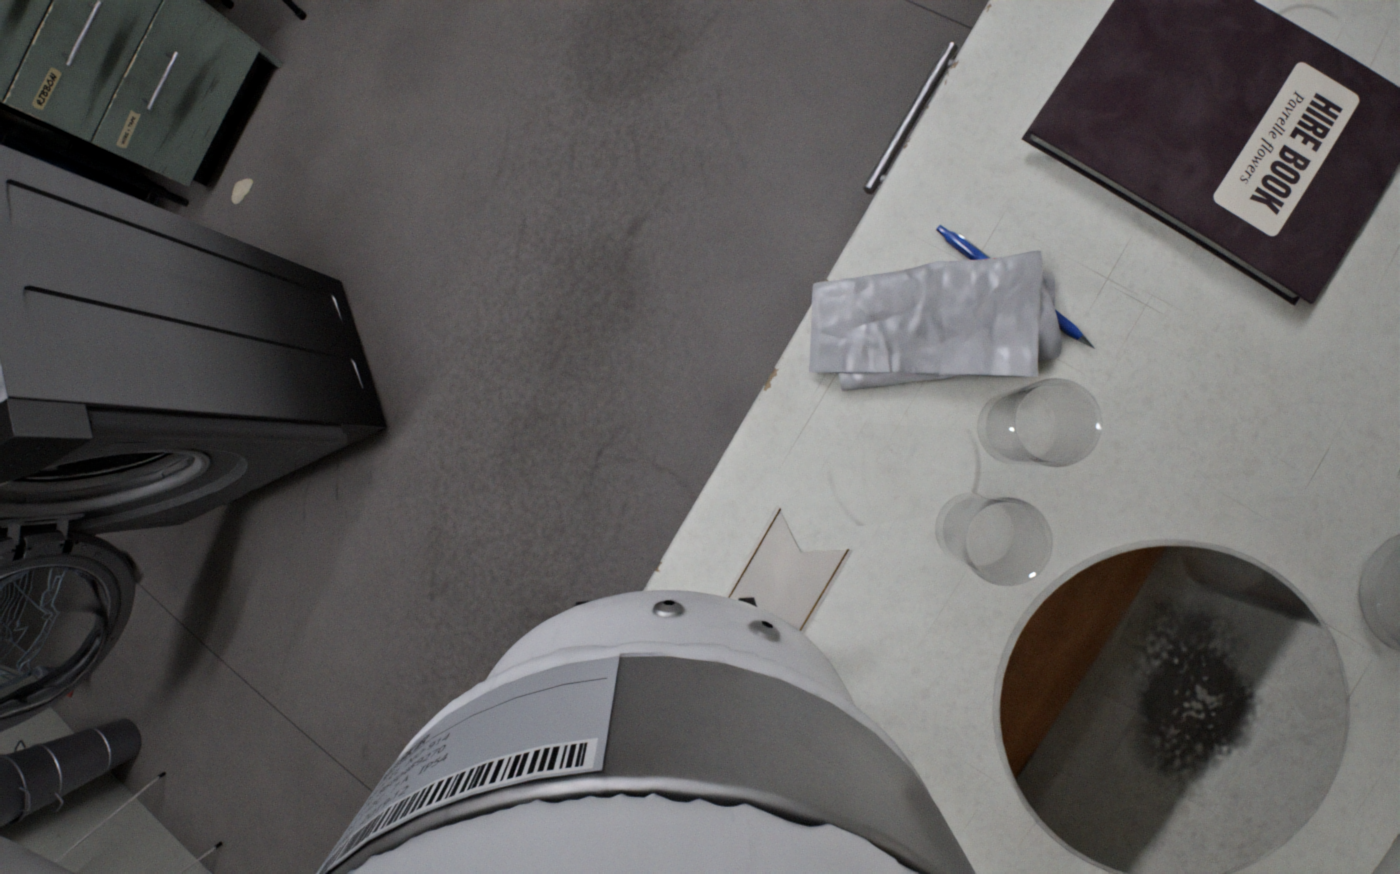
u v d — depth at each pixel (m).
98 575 1.189
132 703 1.651
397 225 1.526
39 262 0.798
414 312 1.508
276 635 1.559
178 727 1.616
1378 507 0.368
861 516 0.431
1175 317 0.396
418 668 1.476
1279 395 0.382
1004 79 0.421
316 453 1.312
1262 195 0.370
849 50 1.326
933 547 0.421
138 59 1.288
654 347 1.389
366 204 1.546
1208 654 0.380
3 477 0.786
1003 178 0.420
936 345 0.405
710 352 1.364
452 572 1.466
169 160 1.471
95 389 0.822
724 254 1.365
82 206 0.895
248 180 1.618
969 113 0.425
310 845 1.524
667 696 0.054
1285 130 0.368
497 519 1.448
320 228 1.570
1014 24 0.421
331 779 1.516
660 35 1.410
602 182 1.425
